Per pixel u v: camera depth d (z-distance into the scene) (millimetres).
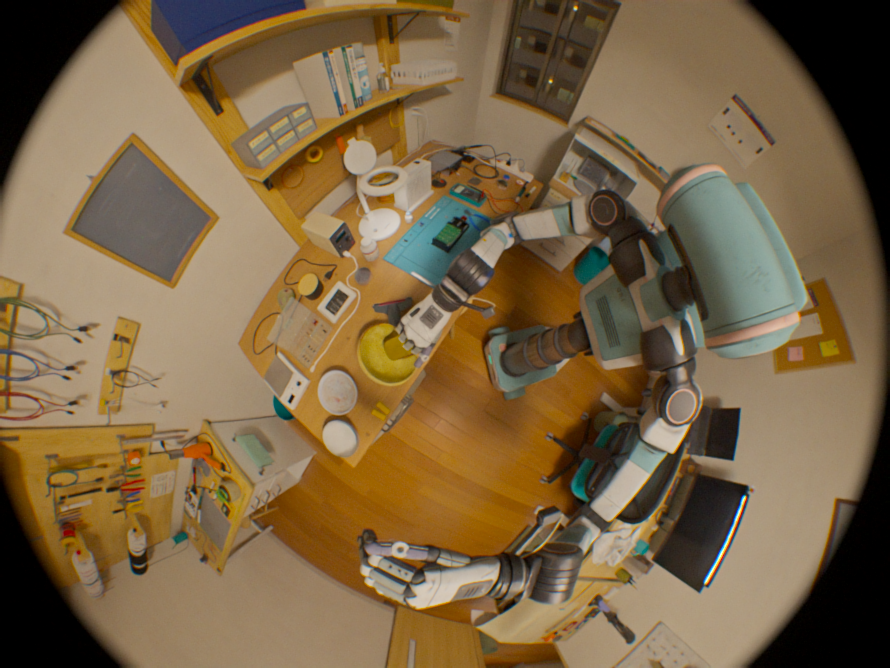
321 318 701
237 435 748
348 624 522
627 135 580
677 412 190
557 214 409
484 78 762
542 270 1578
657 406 231
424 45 367
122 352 153
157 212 170
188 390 480
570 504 1147
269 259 686
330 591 773
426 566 116
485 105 993
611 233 290
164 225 207
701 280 112
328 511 1135
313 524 1088
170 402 387
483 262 398
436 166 833
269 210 537
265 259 666
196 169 212
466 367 1407
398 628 597
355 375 661
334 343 683
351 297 716
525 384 1167
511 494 1200
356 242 770
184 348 427
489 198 833
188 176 203
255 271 648
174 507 346
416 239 769
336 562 991
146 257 191
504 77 738
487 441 1299
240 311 663
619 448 651
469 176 869
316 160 510
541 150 1136
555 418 1327
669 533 320
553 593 91
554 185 916
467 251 389
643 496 373
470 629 702
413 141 916
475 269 389
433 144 946
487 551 1067
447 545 1091
